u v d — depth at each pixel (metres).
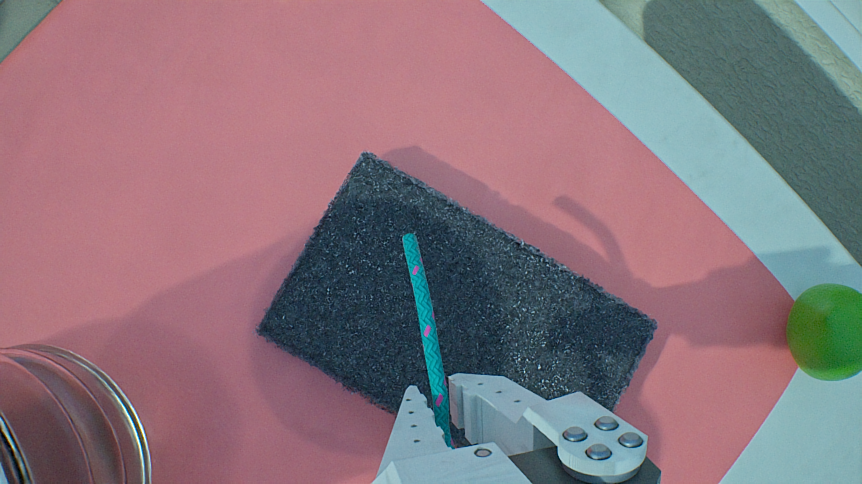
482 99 0.324
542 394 0.292
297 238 0.307
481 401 0.216
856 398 0.329
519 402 0.208
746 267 0.329
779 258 0.333
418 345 0.289
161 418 0.290
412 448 0.186
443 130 0.320
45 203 0.295
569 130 0.327
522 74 0.328
